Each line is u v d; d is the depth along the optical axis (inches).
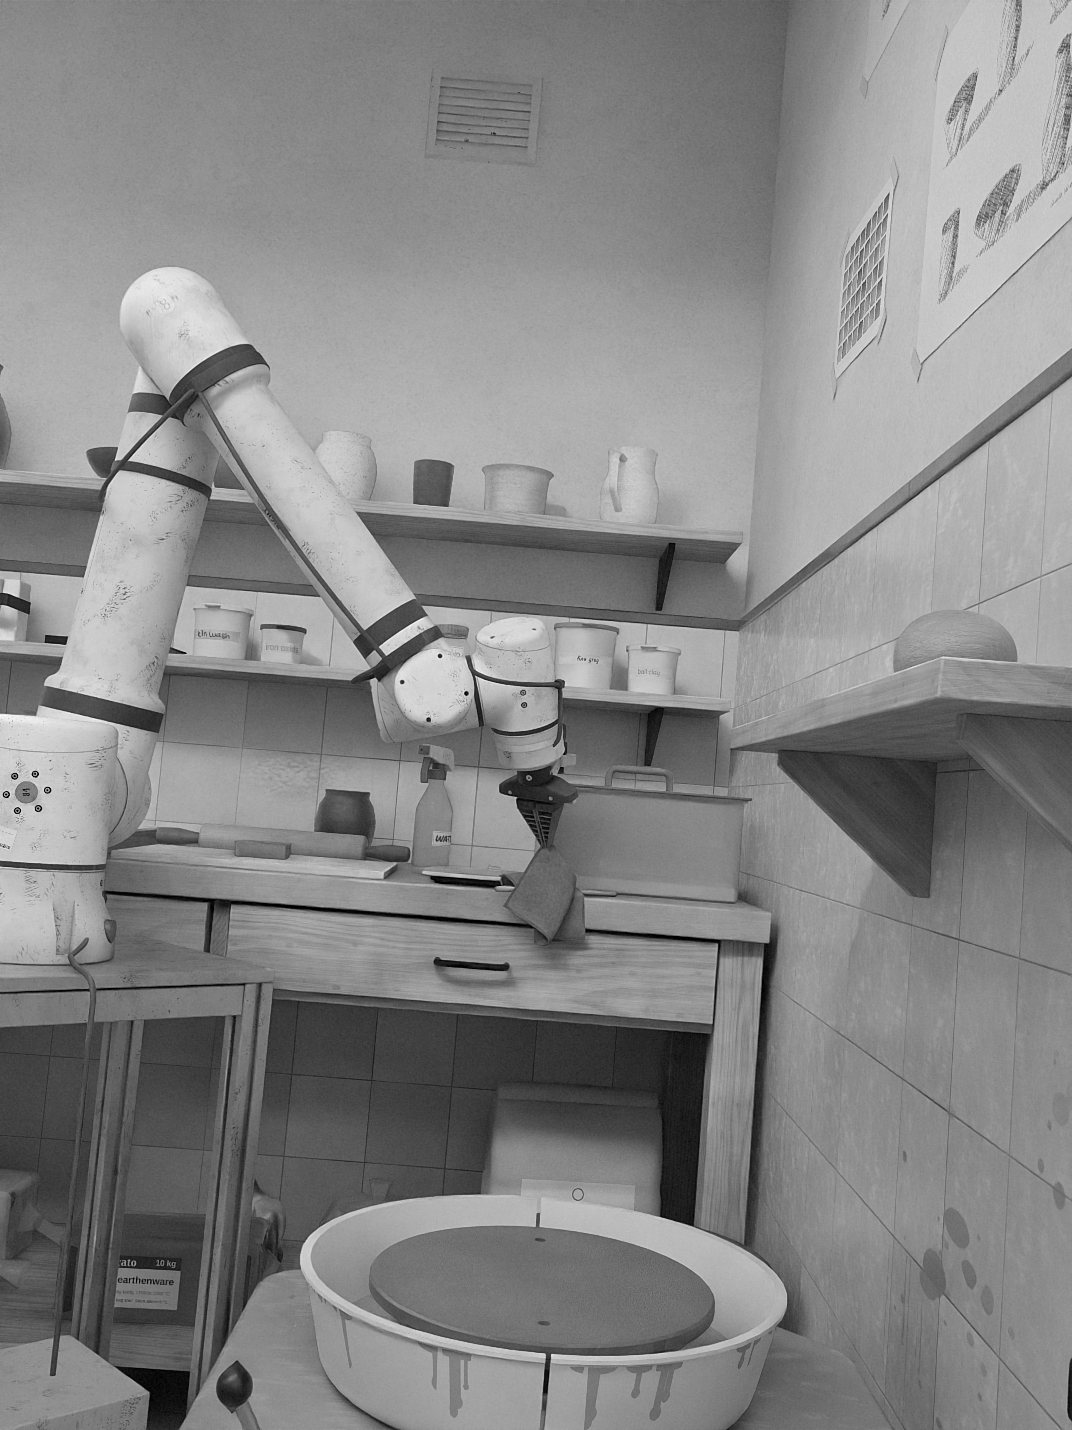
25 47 110.05
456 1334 40.76
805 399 89.35
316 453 102.02
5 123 109.63
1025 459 46.73
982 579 50.13
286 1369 43.98
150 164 109.55
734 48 110.73
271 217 109.39
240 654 101.38
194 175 109.53
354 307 108.99
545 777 78.19
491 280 109.26
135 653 73.48
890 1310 54.26
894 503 62.80
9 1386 67.05
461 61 110.40
